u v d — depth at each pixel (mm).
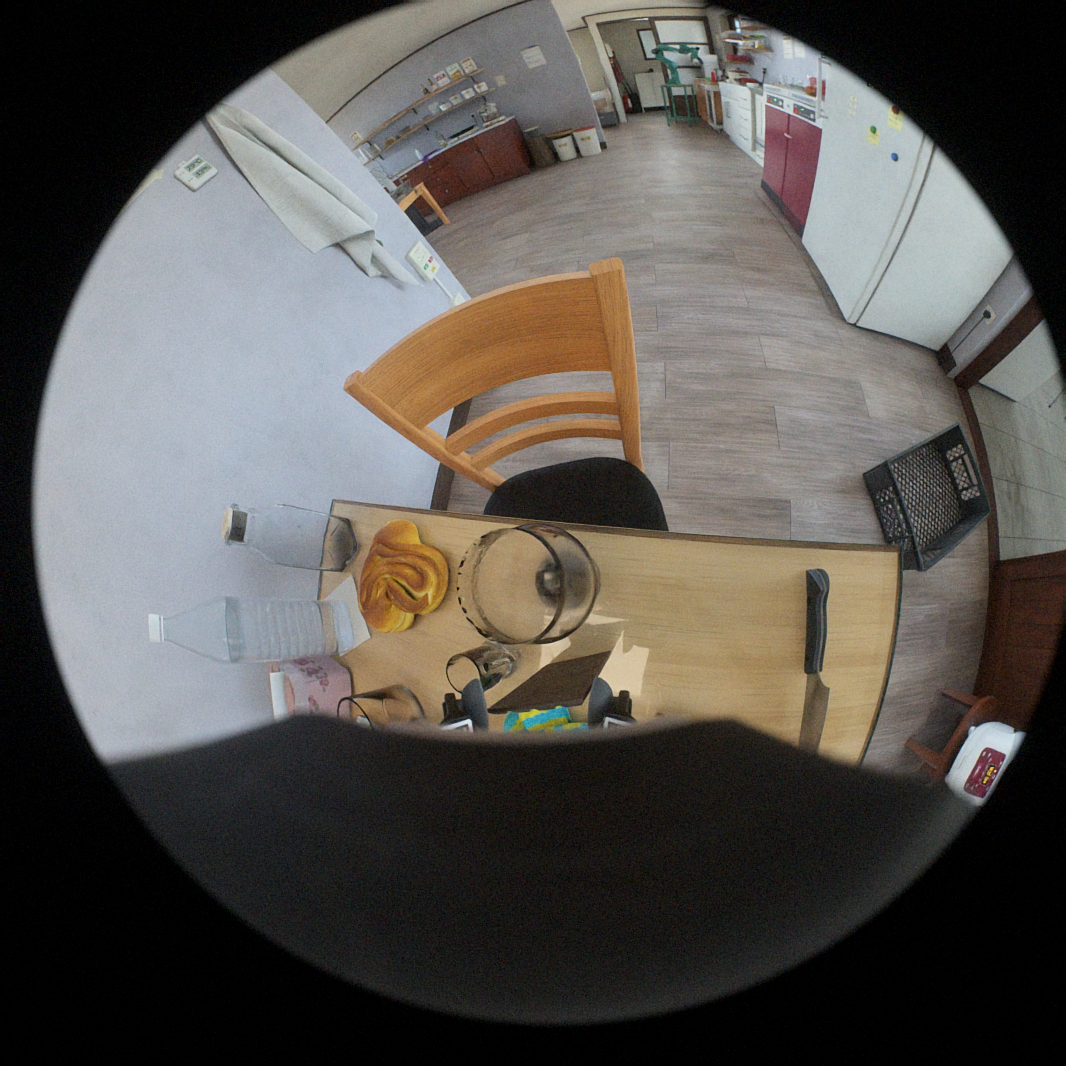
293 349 548
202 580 364
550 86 1129
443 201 2540
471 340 349
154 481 251
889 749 414
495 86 1100
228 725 331
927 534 566
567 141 1798
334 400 713
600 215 1497
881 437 717
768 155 775
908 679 478
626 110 2376
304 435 637
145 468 226
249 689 428
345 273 620
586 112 1464
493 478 674
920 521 594
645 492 566
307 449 652
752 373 961
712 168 1343
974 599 380
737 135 1165
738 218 1140
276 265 407
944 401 569
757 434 915
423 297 964
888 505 667
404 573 316
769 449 890
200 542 367
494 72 900
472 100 1264
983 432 429
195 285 225
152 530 247
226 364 379
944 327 434
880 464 669
